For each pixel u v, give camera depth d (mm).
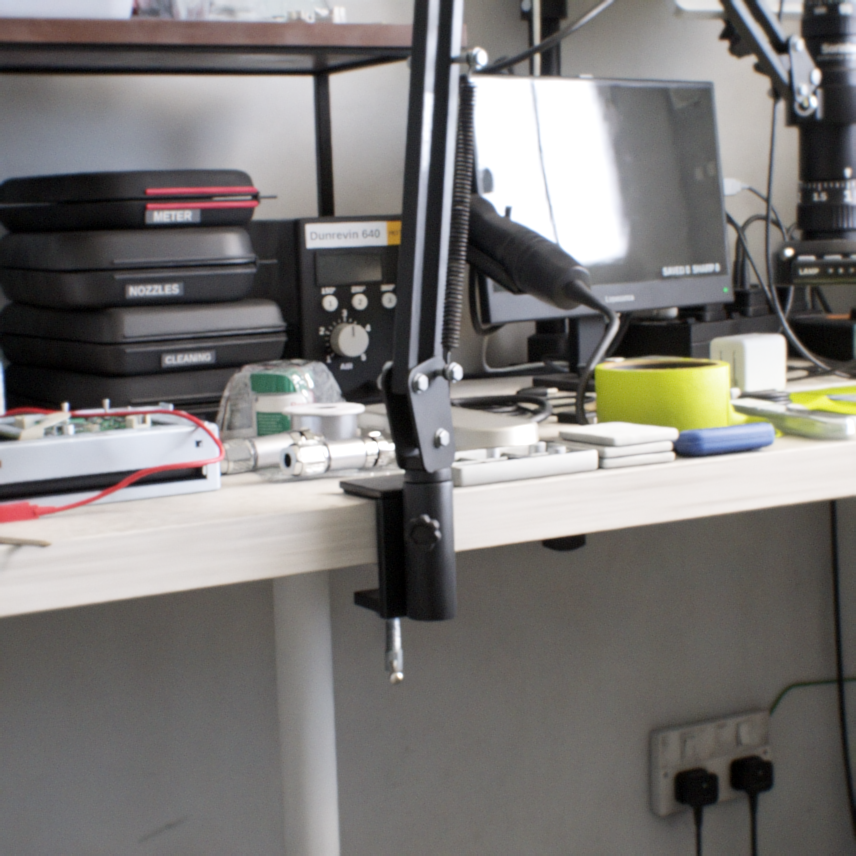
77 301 1288
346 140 1668
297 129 1642
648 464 1095
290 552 967
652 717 1910
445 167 970
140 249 1291
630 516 1080
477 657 1792
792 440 1182
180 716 1636
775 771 2004
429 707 1769
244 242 1334
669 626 1911
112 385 1281
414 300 952
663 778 1904
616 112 1568
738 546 1949
